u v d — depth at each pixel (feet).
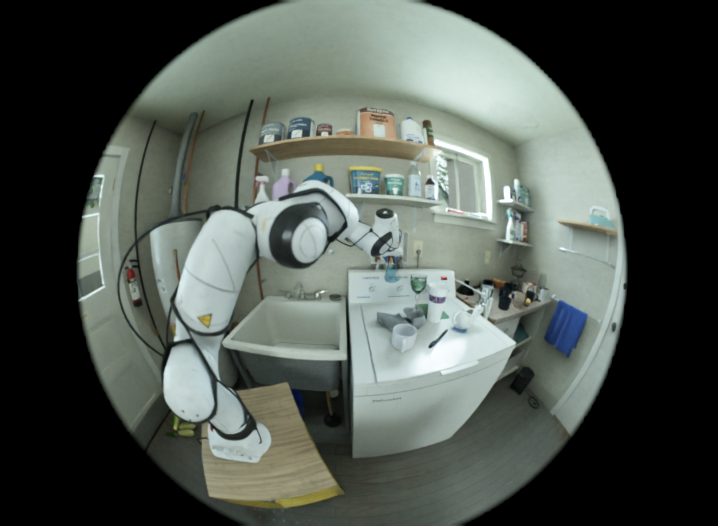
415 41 0.780
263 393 1.551
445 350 1.658
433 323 2.268
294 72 1.711
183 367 0.453
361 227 2.007
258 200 2.812
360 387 1.352
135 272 1.667
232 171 3.085
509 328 2.511
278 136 2.490
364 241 1.946
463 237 3.736
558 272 2.242
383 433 1.700
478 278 4.033
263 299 3.594
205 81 0.891
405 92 2.444
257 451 0.741
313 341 3.693
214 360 0.733
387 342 1.925
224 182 3.133
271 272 3.749
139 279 1.805
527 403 1.953
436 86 1.944
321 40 0.910
